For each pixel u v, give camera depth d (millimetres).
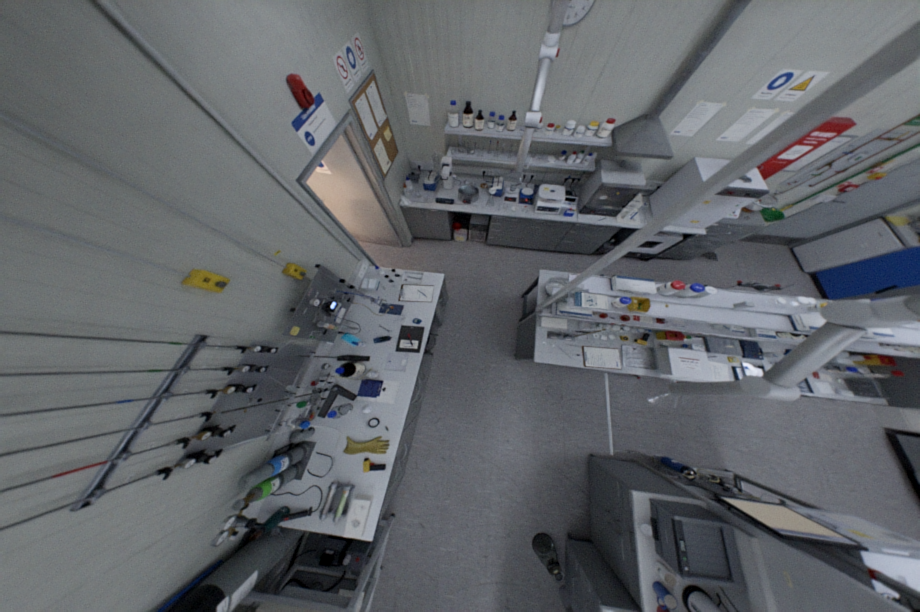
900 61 362
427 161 2860
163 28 741
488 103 2150
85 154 646
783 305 1516
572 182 2833
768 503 1502
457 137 2514
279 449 1515
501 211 2771
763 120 2016
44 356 643
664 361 1950
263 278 1252
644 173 2664
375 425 1728
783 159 2221
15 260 578
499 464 2395
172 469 941
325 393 1839
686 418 2592
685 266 3480
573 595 1778
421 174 3049
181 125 824
